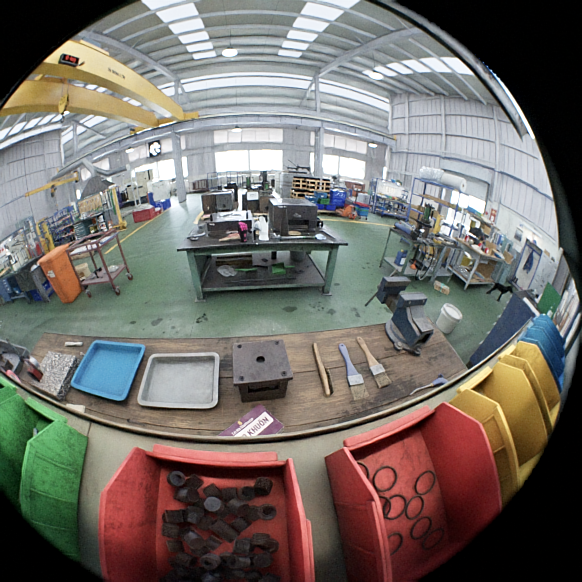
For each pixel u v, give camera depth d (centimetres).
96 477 8.2
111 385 51.1
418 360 57.3
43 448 5.1
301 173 752.5
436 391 14.1
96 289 257.6
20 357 32.9
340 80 588.9
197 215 621.7
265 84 713.8
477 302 210.2
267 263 269.1
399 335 64.3
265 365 47.9
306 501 9.2
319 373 58.4
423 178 299.2
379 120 921.6
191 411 48.1
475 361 112.2
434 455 8.5
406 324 61.6
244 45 328.9
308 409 48.7
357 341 67.1
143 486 7.5
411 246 214.2
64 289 209.1
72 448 8.2
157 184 849.6
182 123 681.4
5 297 211.2
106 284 269.0
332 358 62.8
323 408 48.5
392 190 652.8
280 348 52.3
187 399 50.9
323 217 572.8
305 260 276.7
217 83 671.5
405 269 254.3
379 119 907.6
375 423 13.9
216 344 69.2
